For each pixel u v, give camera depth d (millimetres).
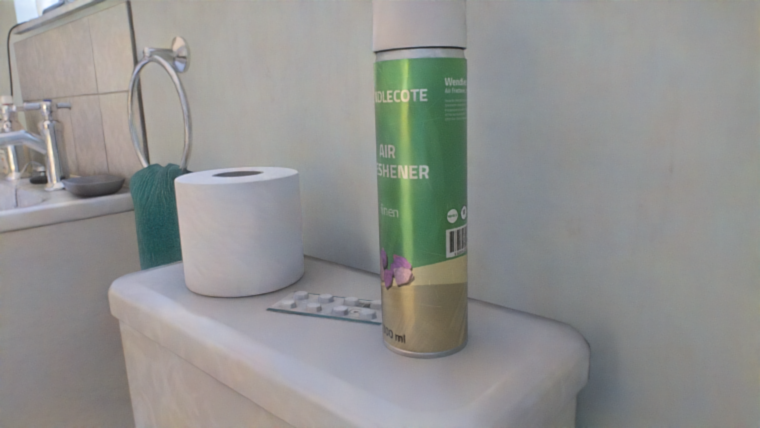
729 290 315
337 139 524
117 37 808
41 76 1081
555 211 381
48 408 761
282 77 566
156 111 777
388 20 294
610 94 342
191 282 454
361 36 480
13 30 1134
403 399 282
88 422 805
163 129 772
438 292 318
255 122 613
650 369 354
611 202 353
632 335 358
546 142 377
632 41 328
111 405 828
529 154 387
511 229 408
